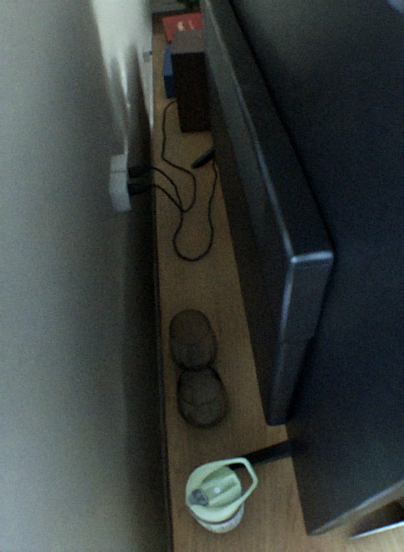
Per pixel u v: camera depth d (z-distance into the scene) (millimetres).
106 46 974
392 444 209
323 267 279
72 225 562
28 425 347
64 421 434
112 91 1000
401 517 546
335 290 286
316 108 270
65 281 505
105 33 976
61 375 447
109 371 658
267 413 517
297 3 270
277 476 602
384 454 221
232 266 855
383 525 543
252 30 446
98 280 668
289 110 343
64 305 490
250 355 731
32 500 327
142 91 1776
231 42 479
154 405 1057
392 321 197
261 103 386
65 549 371
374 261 212
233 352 737
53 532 354
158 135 1164
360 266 233
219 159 790
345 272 260
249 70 430
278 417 518
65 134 571
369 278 221
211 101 793
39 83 478
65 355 470
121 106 1124
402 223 175
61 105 563
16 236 378
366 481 255
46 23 519
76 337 519
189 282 839
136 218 1174
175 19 1511
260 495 587
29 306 389
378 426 228
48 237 464
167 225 942
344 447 300
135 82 1537
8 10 395
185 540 556
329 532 546
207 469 464
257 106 384
